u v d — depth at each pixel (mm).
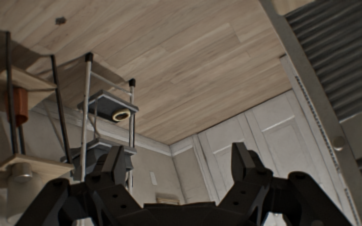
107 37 1607
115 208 129
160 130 2884
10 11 1233
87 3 1357
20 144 1568
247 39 1981
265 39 2032
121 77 1972
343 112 791
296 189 148
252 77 2469
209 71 2211
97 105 1711
